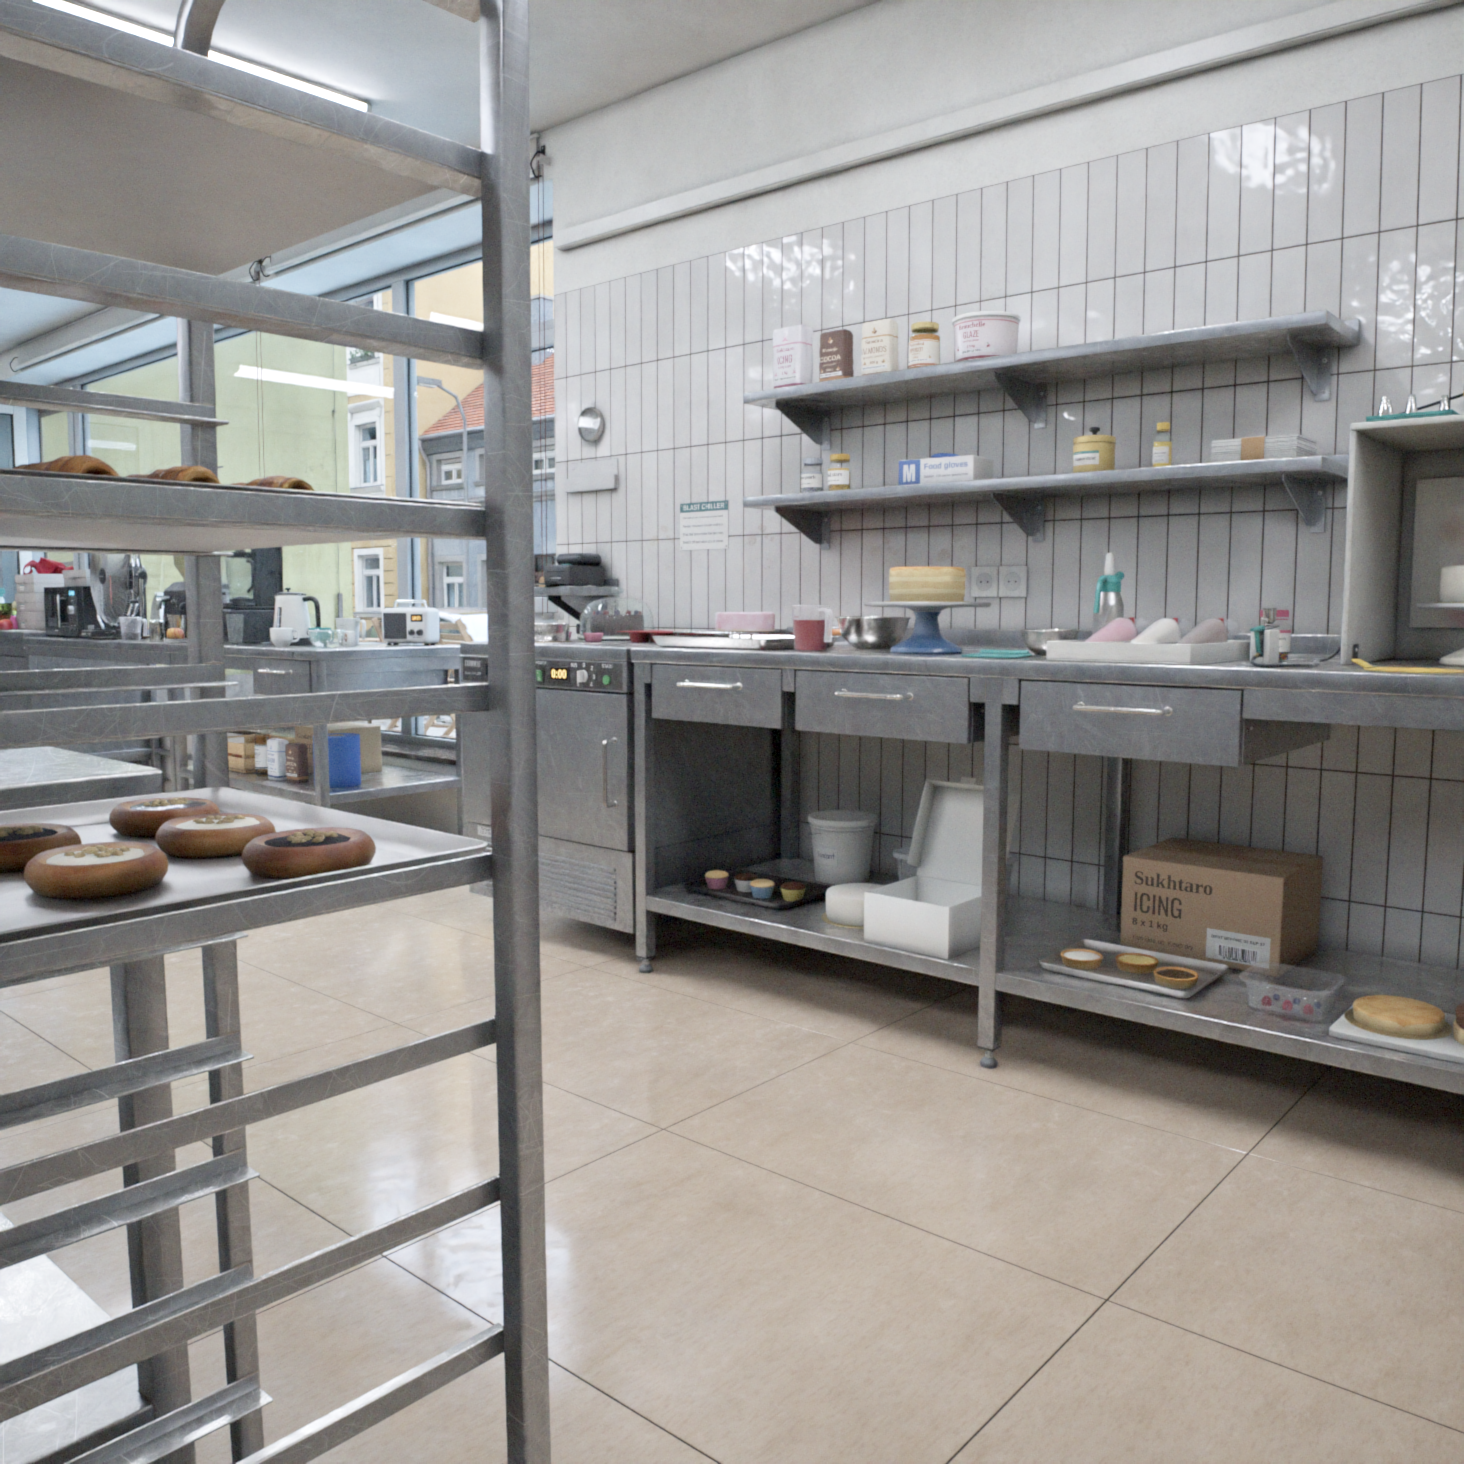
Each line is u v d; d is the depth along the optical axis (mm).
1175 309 2931
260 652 4741
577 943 3623
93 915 627
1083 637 3126
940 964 2700
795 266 3671
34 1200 2014
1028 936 2896
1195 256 2890
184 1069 1065
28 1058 2658
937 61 3304
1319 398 2728
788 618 3789
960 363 3027
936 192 3339
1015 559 3265
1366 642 2425
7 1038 2780
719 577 3965
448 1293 1757
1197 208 2877
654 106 4004
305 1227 1942
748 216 3778
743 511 3879
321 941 3629
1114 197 3008
